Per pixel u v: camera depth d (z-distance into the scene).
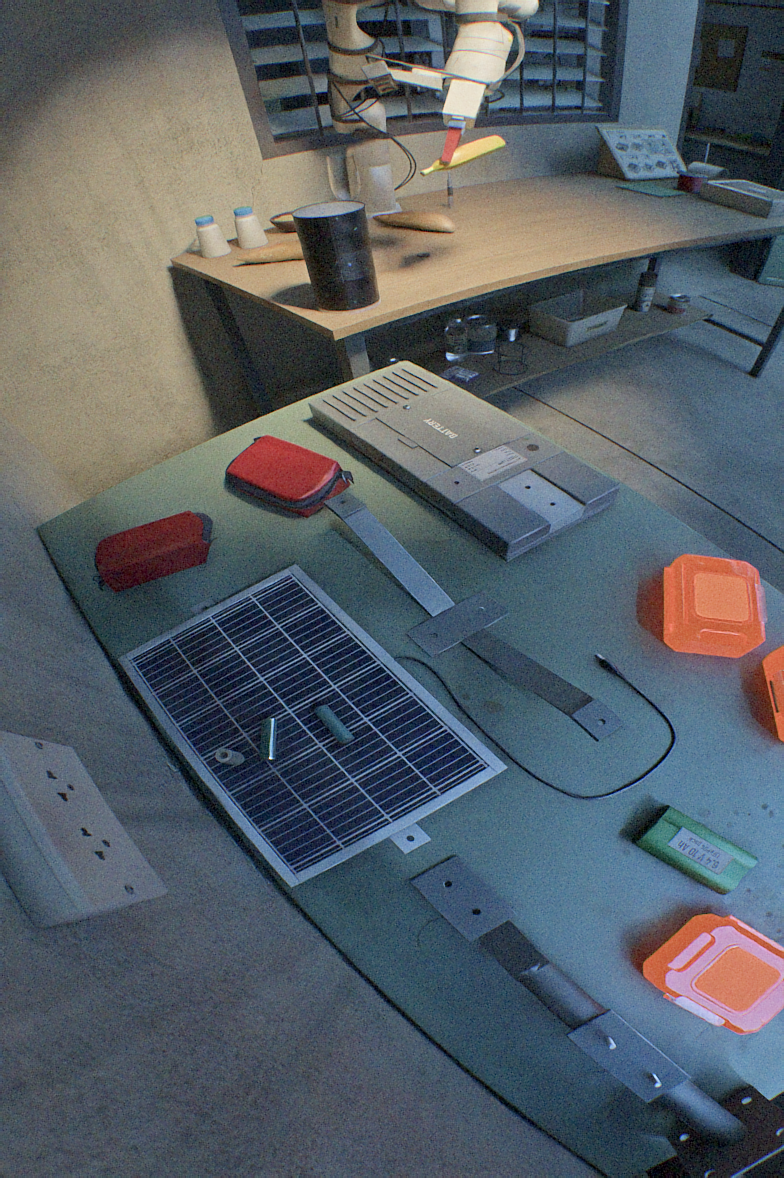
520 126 1.035
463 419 0.686
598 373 1.886
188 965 0.255
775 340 1.641
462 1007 0.400
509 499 0.616
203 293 1.160
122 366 1.227
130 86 0.583
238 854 0.470
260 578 0.642
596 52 0.840
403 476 0.674
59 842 0.211
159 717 0.547
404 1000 0.407
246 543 0.670
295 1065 0.229
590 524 0.645
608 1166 0.289
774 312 2.123
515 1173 0.228
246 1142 0.144
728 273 2.354
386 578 0.628
